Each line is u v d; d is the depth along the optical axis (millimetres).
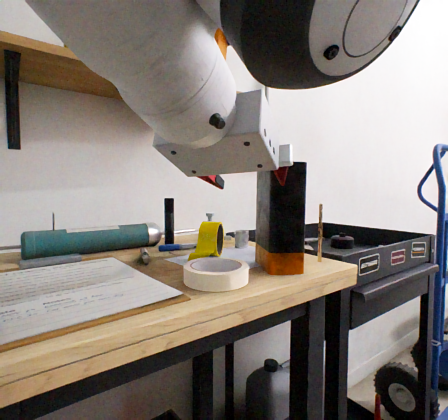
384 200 1715
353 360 1594
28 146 692
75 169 753
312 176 1315
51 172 721
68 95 736
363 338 1645
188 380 981
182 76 208
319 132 1330
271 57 136
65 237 619
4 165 667
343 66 141
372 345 1709
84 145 762
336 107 1398
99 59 180
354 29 124
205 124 249
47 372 271
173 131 250
